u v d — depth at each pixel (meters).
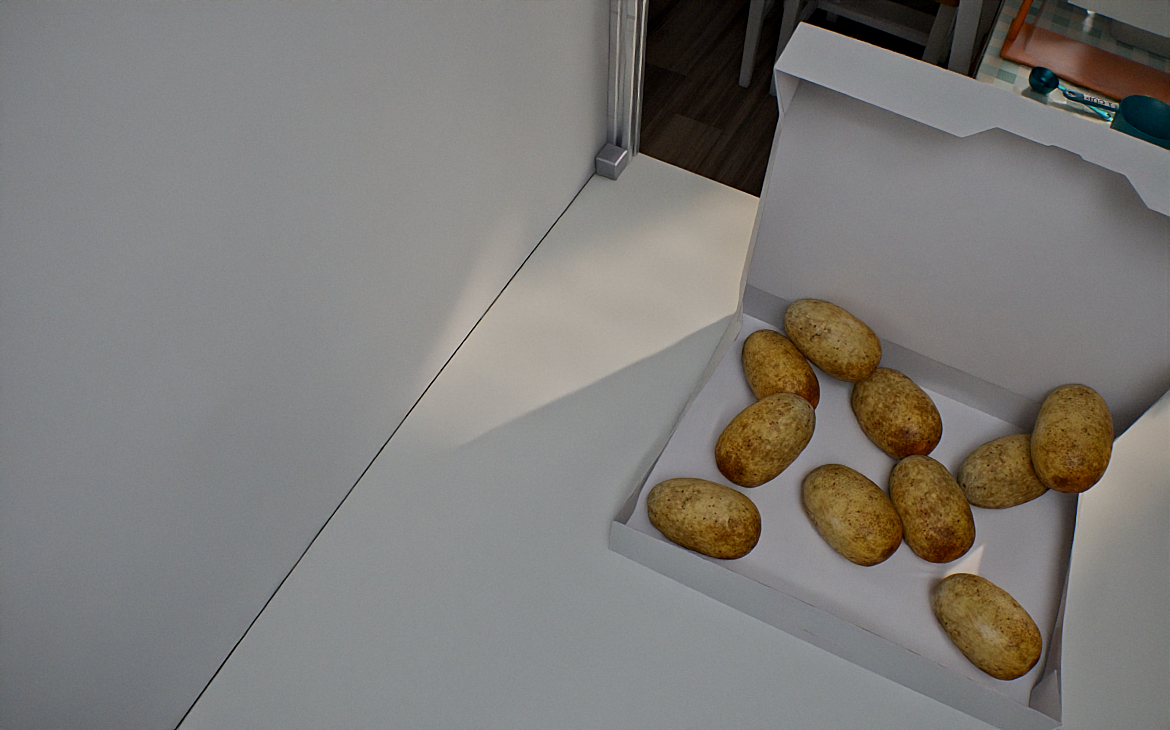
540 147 0.809
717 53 2.290
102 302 0.401
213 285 0.473
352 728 0.625
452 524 0.725
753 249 0.695
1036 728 0.600
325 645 0.662
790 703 0.642
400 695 0.641
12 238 0.339
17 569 0.412
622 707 0.640
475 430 0.778
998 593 0.638
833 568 0.706
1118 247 0.576
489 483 0.748
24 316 0.360
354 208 0.573
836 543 0.683
